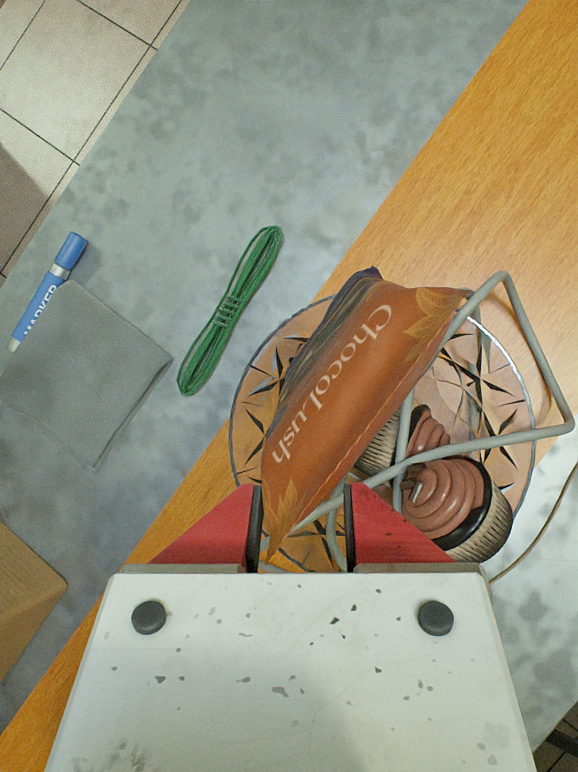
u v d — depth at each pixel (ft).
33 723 1.701
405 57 1.550
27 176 4.844
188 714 0.294
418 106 1.539
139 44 4.673
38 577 1.630
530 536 1.449
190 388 1.609
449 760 0.268
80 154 4.748
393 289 0.510
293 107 1.609
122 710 0.297
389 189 1.548
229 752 0.277
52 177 4.794
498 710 0.285
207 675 0.310
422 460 1.214
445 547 1.115
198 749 0.279
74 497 1.707
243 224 1.628
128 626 0.338
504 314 1.468
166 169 1.680
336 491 1.432
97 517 1.690
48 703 1.692
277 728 0.285
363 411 0.452
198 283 1.649
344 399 0.478
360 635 0.324
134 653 0.323
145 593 0.356
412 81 1.544
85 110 4.753
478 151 1.493
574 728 3.856
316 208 1.587
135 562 1.649
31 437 1.742
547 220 1.453
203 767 0.272
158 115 1.691
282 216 1.605
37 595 1.562
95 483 1.695
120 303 1.696
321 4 1.602
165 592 0.356
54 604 1.686
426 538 0.468
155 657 0.321
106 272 1.709
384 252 1.534
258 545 0.509
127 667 0.317
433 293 0.451
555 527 1.438
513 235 1.469
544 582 1.439
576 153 1.444
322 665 0.311
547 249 1.451
